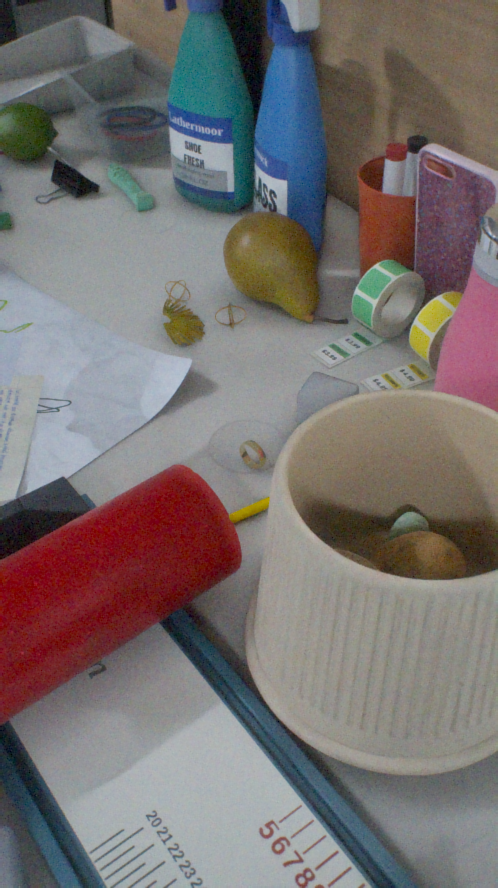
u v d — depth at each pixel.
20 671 0.431
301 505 0.483
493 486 0.469
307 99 0.740
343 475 0.493
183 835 0.423
